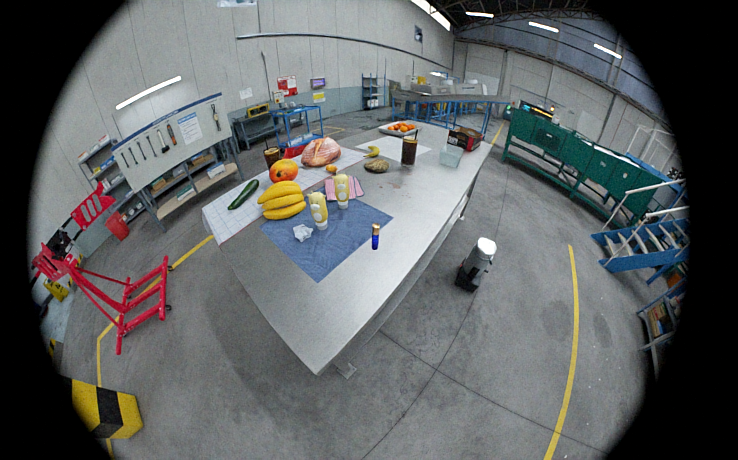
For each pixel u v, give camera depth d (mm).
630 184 1086
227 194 791
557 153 2199
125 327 835
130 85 1191
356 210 659
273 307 415
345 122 5098
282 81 3986
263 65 3307
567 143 1928
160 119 1214
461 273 1332
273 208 611
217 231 604
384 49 5656
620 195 1352
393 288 451
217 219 658
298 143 3335
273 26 2679
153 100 1806
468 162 989
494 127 6526
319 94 5102
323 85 4902
